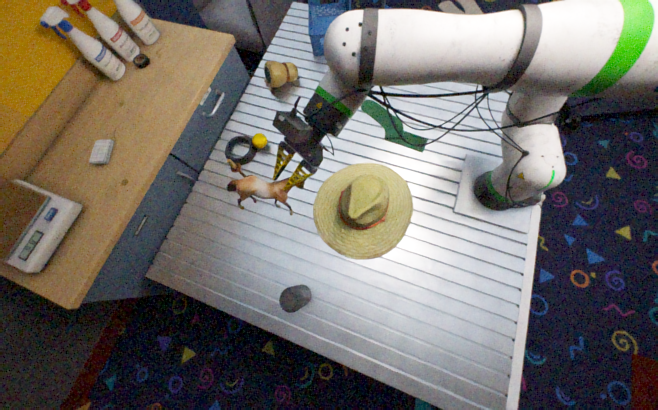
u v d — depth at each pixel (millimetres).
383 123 1023
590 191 1602
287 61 1177
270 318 831
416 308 802
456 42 332
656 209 1534
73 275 788
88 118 987
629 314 1377
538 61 324
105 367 1526
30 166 923
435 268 835
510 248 834
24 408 1178
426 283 823
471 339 762
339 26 341
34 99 894
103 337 1467
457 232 865
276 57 1191
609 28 295
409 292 819
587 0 308
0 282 958
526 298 786
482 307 787
